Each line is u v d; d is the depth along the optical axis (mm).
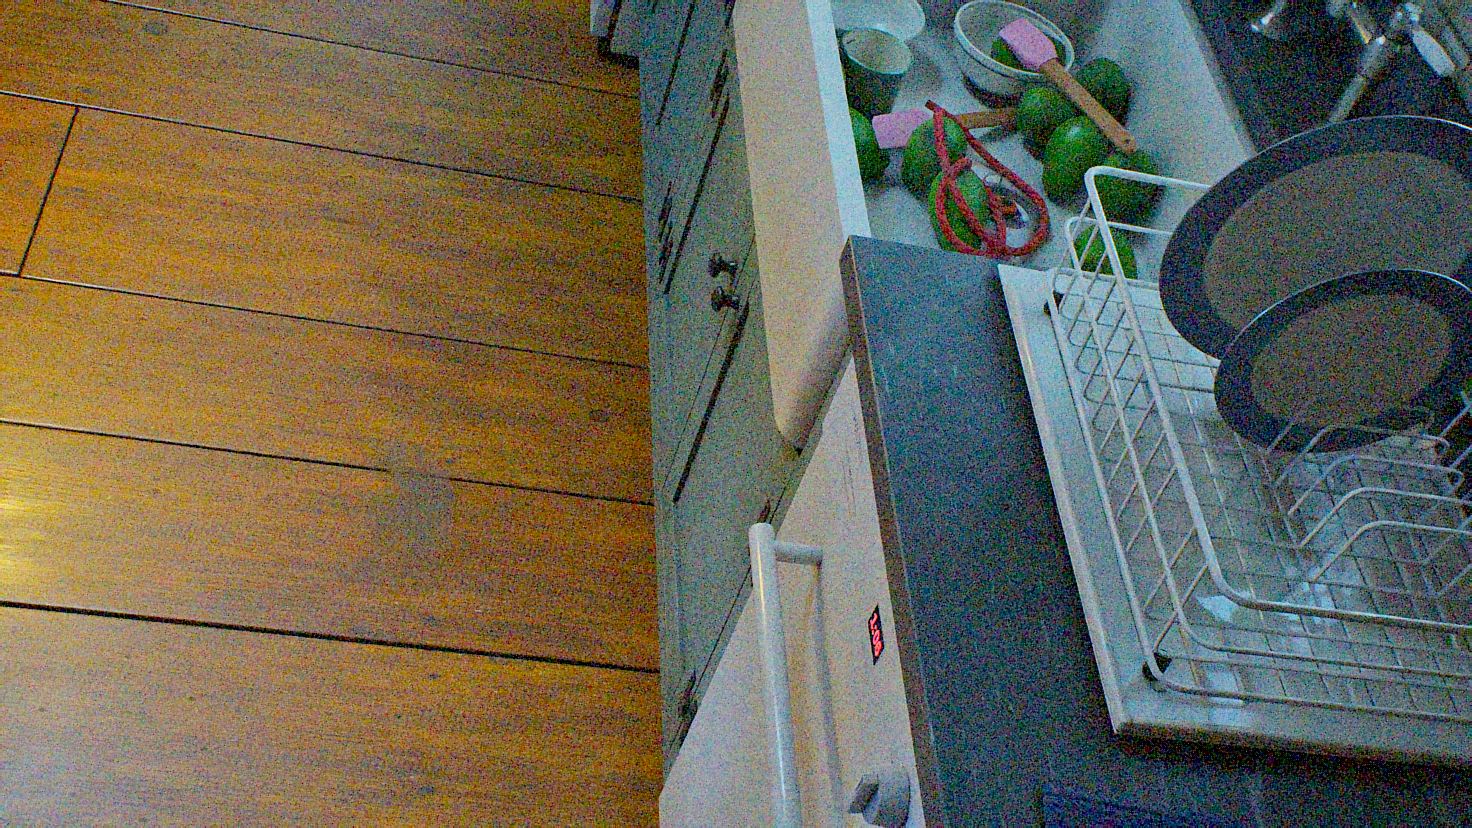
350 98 2773
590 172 2807
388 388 2355
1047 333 1337
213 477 2169
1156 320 1388
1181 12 1872
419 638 2084
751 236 1871
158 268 2396
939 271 1372
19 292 2297
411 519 2206
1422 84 1669
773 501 1621
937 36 2086
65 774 1840
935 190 1766
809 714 1379
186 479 2156
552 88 2941
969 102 2001
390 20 2951
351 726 1974
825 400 1497
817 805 1325
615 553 2259
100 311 2312
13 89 2574
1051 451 1231
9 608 1962
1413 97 1680
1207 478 1268
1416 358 1220
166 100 2649
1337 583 1187
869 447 1244
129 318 2317
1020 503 1210
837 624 1341
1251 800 1078
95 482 2115
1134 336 1160
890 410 1241
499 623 2131
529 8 3090
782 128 1701
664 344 2290
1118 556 1150
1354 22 1647
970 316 1342
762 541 1394
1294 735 1099
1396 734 1137
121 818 1823
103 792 1838
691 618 1926
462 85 2878
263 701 1966
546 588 2188
